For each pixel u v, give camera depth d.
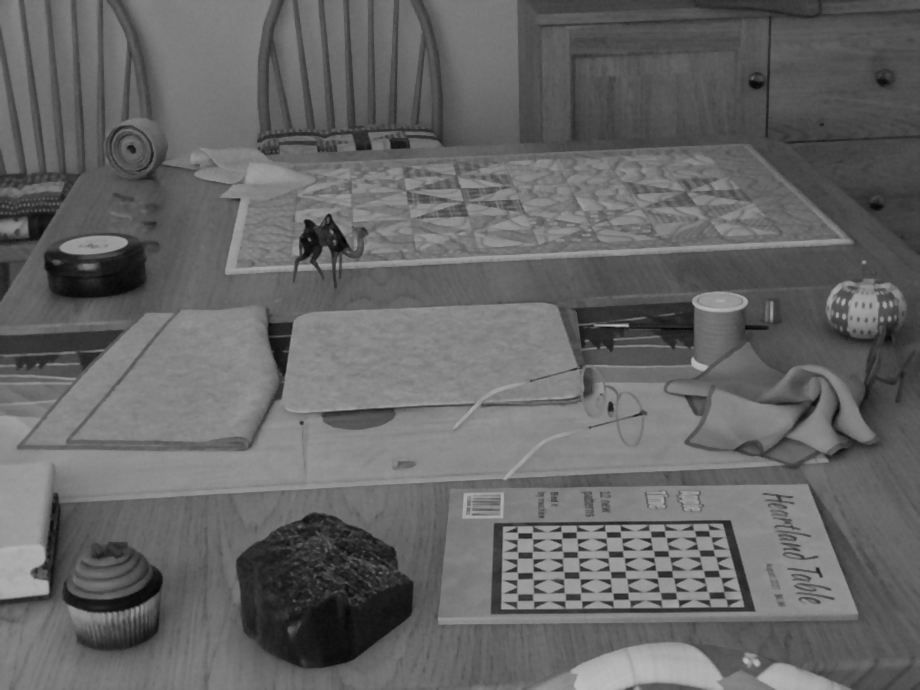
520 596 1.120
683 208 2.062
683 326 1.630
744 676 0.700
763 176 2.204
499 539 1.202
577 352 1.568
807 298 1.724
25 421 1.459
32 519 1.170
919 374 1.507
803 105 3.244
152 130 2.291
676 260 1.867
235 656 1.065
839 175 3.297
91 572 1.066
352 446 1.384
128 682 1.038
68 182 3.274
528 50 3.394
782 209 2.044
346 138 3.263
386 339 1.612
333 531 1.120
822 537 1.190
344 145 3.215
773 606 1.096
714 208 2.057
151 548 1.216
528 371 1.516
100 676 1.046
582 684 0.693
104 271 1.788
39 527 1.157
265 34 3.472
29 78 3.462
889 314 1.576
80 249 1.815
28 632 1.103
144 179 2.310
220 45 3.576
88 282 1.789
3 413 1.478
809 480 1.295
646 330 1.641
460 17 3.593
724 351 1.514
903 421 1.403
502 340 1.599
